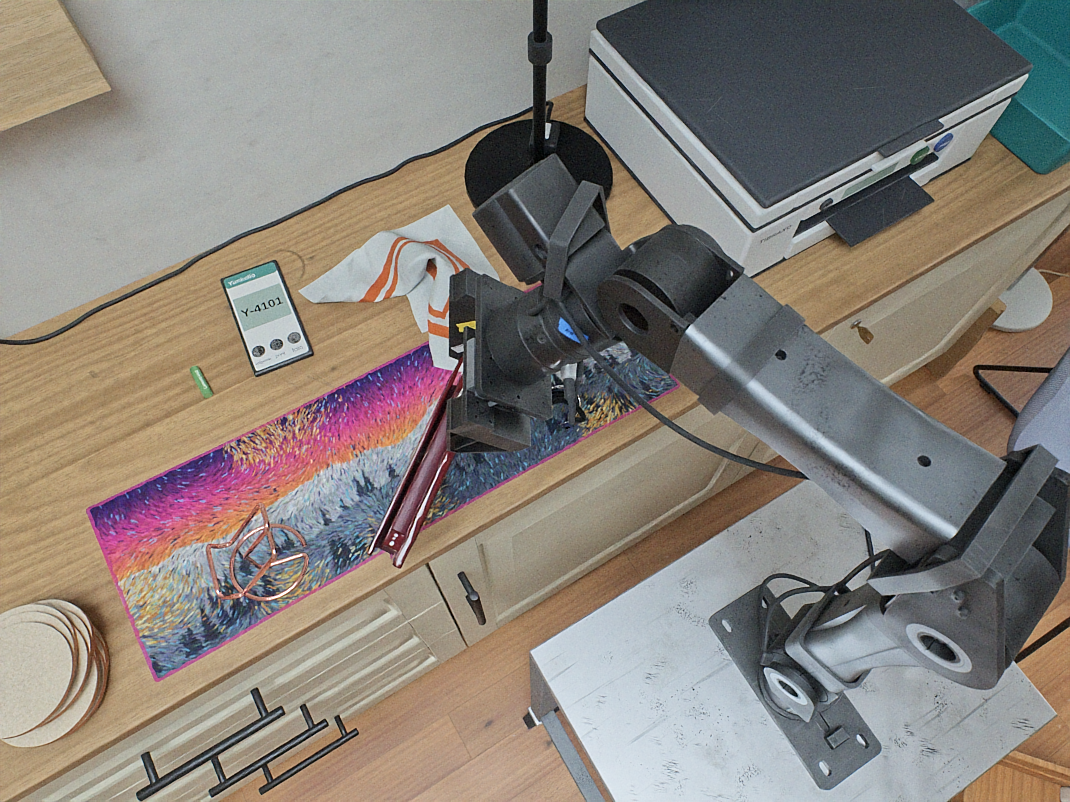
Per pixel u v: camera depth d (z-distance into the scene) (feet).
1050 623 5.226
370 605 2.871
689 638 2.634
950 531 1.238
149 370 3.013
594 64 3.270
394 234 3.238
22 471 2.825
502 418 1.916
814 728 2.485
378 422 2.925
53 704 2.268
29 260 2.863
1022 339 6.200
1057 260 6.545
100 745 2.435
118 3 2.333
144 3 2.373
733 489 5.612
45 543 2.710
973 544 1.188
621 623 2.653
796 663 2.156
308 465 2.847
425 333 3.103
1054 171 3.521
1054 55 3.829
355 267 3.180
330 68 2.908
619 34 3.086
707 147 2.869
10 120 2.224
